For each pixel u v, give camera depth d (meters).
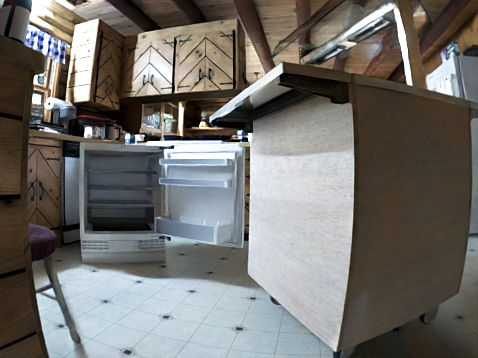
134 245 1.950
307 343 0.923
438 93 0.798
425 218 0.747
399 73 4.467
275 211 1.139
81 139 2.380
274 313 1.216
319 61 1.471
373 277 0.685
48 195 1.985
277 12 3.176
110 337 0.948
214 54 3.079
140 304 1.292
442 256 0.763
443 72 2.313
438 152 0.782
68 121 2.789
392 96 0.746
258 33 3.436
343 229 0.714
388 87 0.737
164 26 3.588
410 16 0.836
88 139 2.470
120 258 1.907
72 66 2.995
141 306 1.271
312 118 0.901
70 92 2.963
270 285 1.126
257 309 1.270
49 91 2.781
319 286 0.787
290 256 0.988
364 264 0.680
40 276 1.449
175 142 2.807
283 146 1.099
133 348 0.893
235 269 1.887
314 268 0.828
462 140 0.827
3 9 0.509
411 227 0.729
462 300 0.928
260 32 3.456
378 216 0.700
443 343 0.671
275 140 1.170
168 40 3.257
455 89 2.092
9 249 0.458
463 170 0.817
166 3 3.019
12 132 0.490
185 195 1.942
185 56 3.174
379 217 0.701
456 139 0.816
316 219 0.849
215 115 1.306
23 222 0.503
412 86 0.764
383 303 0.689
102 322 1.061
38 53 0.528
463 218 0.804
